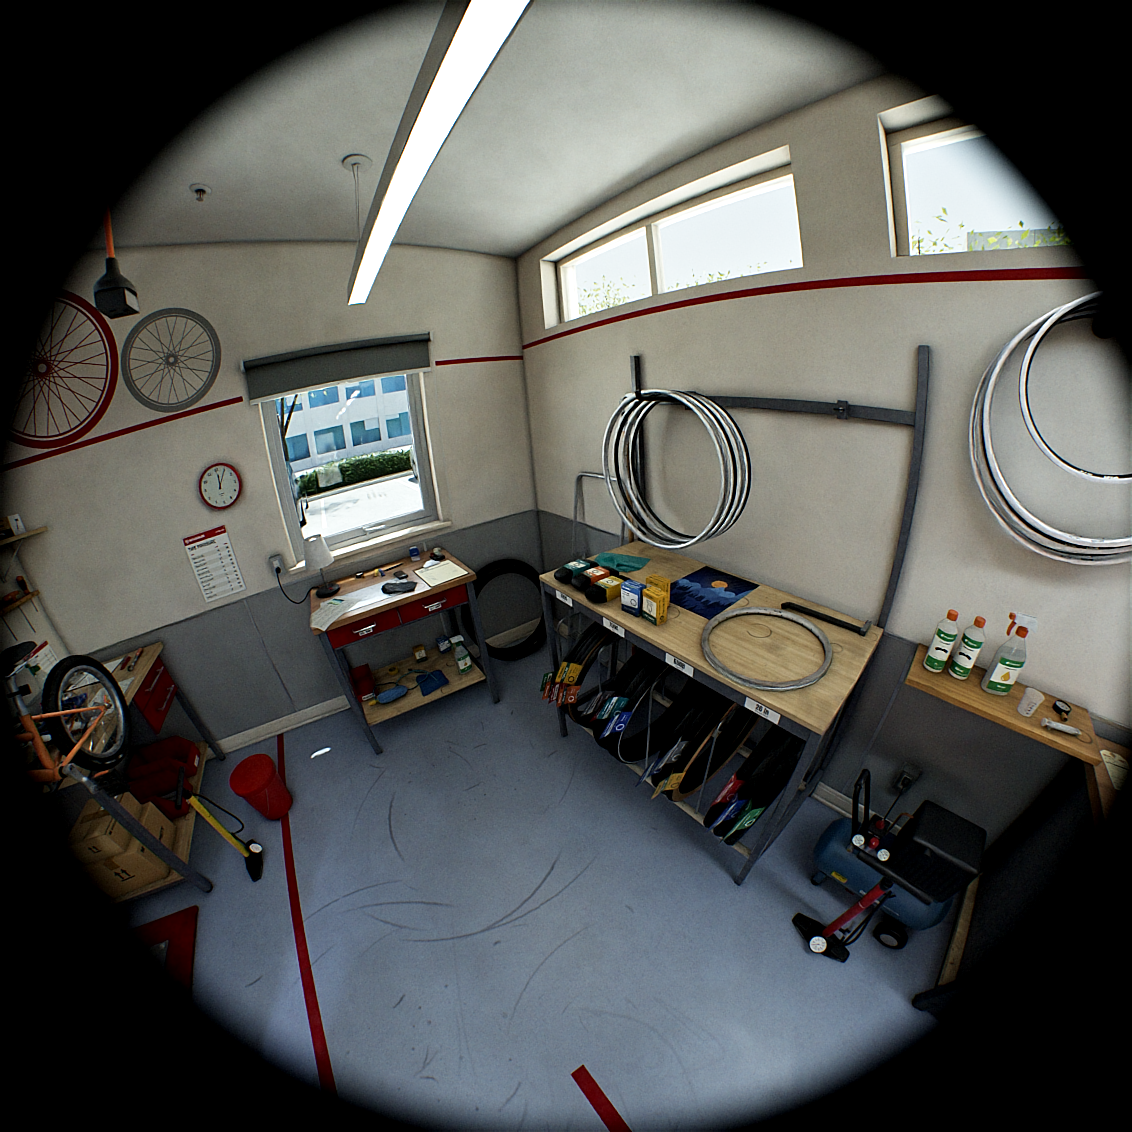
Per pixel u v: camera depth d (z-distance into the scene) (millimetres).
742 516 1506
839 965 757
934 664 846
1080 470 432
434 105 361
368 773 1794
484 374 2301
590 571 1574
